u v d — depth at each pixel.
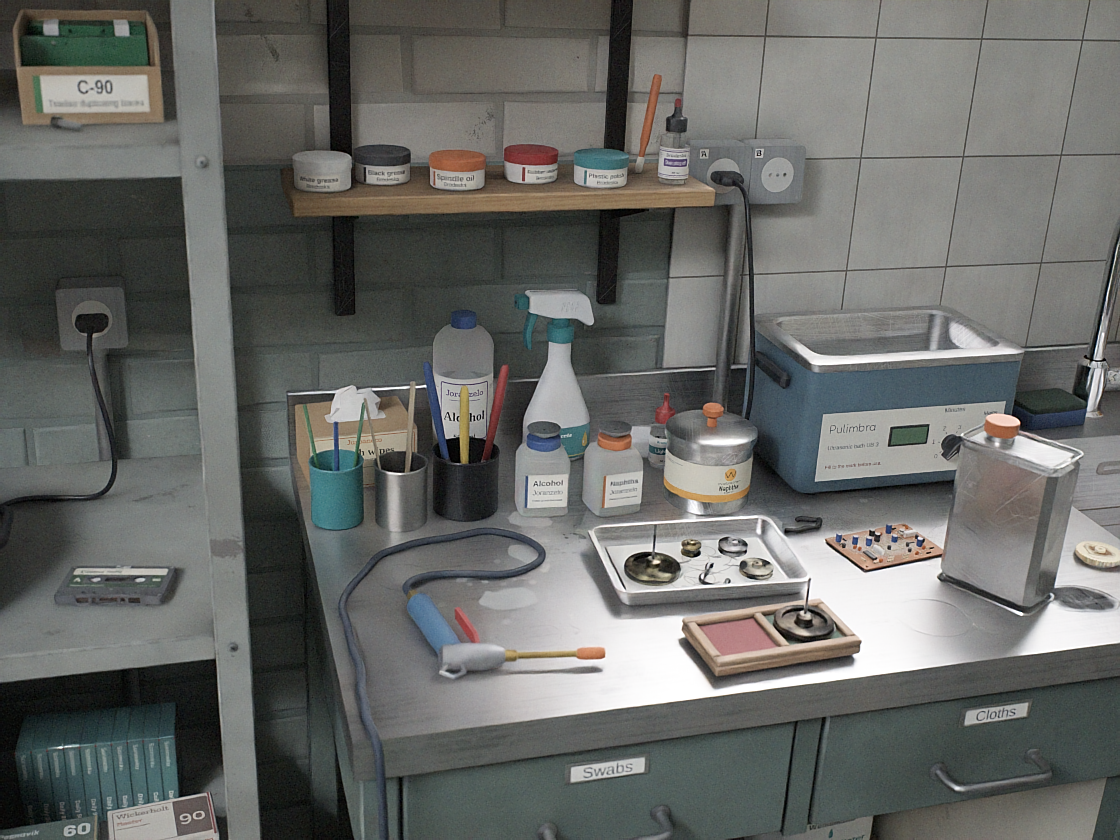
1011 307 1.846
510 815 1.186
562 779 1.186
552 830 1.201
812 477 1.534
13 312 1.492
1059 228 1.817
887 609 1.324
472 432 1.566
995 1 1.662
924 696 1.240
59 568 1.311
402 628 1.252
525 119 1.564
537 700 1.152
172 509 1.441
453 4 1.492
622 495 1.482
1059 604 1.347
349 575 1.342
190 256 1.072
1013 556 1.312
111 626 1.216
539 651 1.197
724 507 1.502
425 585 1.330
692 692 1.173
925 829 1.897
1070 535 1.496
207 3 1.003
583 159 1.454
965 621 1.308
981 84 1.701
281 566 1.704
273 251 1.543
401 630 1.249
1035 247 1.819
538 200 1.428
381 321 1.611
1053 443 1.318
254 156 1.495
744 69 1.605
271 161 1.506
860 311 1.668
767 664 1.203
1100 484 1.804
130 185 1.470
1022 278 1.832
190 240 1.067
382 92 1.511
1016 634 1.289
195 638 1.207
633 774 1.205
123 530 1.391
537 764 1.172
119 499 1.458
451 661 1.175
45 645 1.182
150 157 1.037
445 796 1.158
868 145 1.690
